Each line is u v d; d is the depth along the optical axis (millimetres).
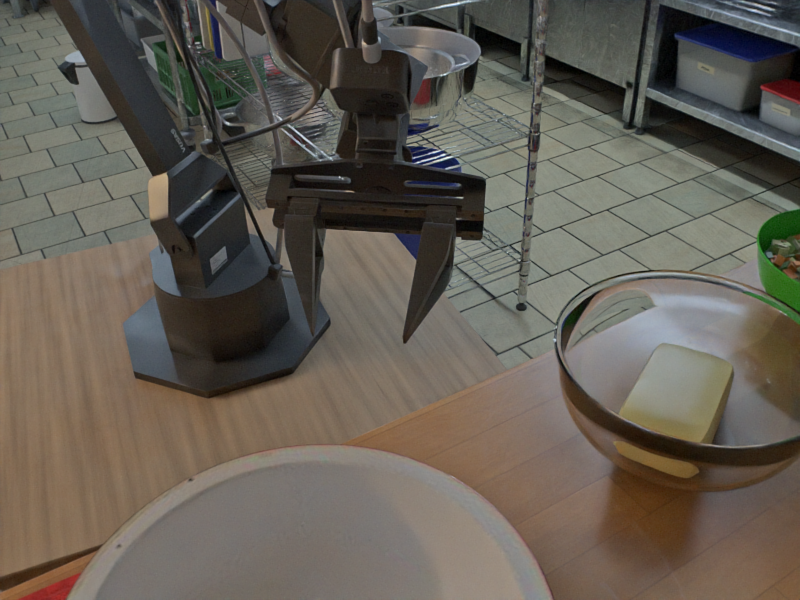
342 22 544
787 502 524
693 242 2426
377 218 550
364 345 795
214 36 2298
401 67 463
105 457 678
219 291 736
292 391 741
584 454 566
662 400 536
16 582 587
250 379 745
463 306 2186
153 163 704
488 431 588
